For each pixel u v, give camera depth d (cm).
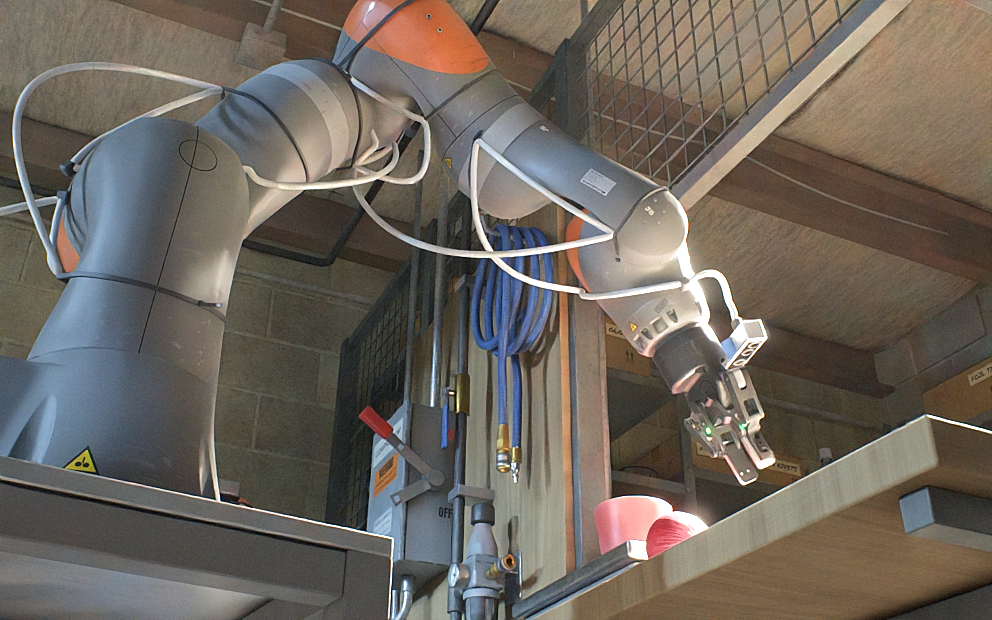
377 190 306.7
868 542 90.5
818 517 86.1
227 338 319.0
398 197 351.8
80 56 295.8
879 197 358.8
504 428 178.4
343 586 81.0
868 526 87.2
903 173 349.4
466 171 129.7
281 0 264.7
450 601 185.8
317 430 318.0
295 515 302.9
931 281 396.0
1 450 85.3
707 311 124.6
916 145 335.3
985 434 80.1
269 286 333.9
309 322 333.8
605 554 133.6
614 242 120.2
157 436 89.0
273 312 329.9
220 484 250.7
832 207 345.0
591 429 178.4
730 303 127.0
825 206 343.7
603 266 123.7
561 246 119.4
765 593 103.5
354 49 131.8
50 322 94.8
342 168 128.4
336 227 354.1
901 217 359.0
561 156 125.4
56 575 89.1
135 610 97.9
